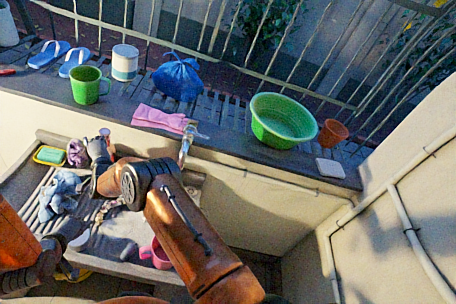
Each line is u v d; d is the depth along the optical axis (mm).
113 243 912
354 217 1175
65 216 919
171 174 482
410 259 843
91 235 904
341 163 1250
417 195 884
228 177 1196
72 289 1328
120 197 1041
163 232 409
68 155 1010
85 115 996
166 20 3270
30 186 946
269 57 3516
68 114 999
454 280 737
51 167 1029
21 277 500
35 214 885
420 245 805
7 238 446
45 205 886
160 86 1148
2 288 499
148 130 1011
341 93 3813
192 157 1077
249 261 1763
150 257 895
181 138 1028
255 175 1120
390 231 953
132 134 1049
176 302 1451
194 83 1137
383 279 918
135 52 1123
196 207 431
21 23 2728
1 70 953
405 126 1024
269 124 1281
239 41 3395
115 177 547
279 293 1598
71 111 987
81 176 1047
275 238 1565
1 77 944
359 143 3260
